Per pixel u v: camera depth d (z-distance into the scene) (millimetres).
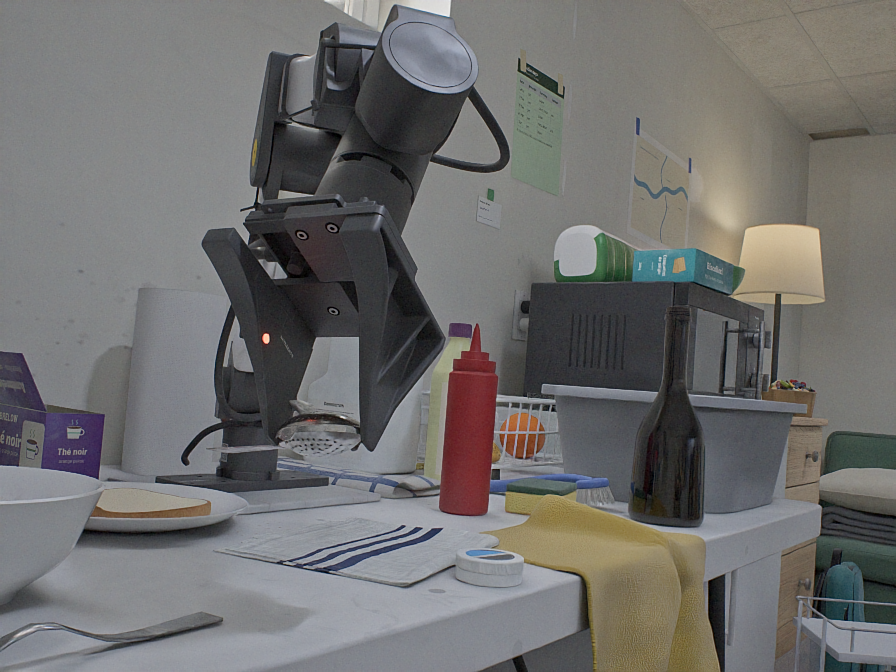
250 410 906
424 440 1680
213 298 1052
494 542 716
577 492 1033
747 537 965
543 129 2009
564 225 2101
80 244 1097
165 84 1191
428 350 480
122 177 1142
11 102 1020
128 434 1029
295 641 436
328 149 779
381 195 481
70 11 1076
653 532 787
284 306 491
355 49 532
